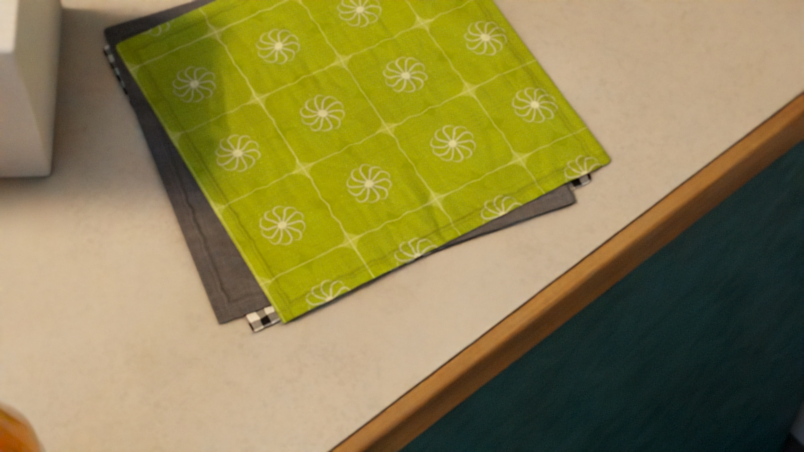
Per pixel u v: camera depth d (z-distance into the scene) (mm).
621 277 1160
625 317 1261
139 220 1137
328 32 1205
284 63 1192
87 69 1193
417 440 1148
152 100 1177
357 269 1116
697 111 1180
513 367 1175
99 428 1067
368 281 1116
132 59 1193
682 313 1346
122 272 1119
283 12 1213
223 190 1144
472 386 1112
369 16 1211
